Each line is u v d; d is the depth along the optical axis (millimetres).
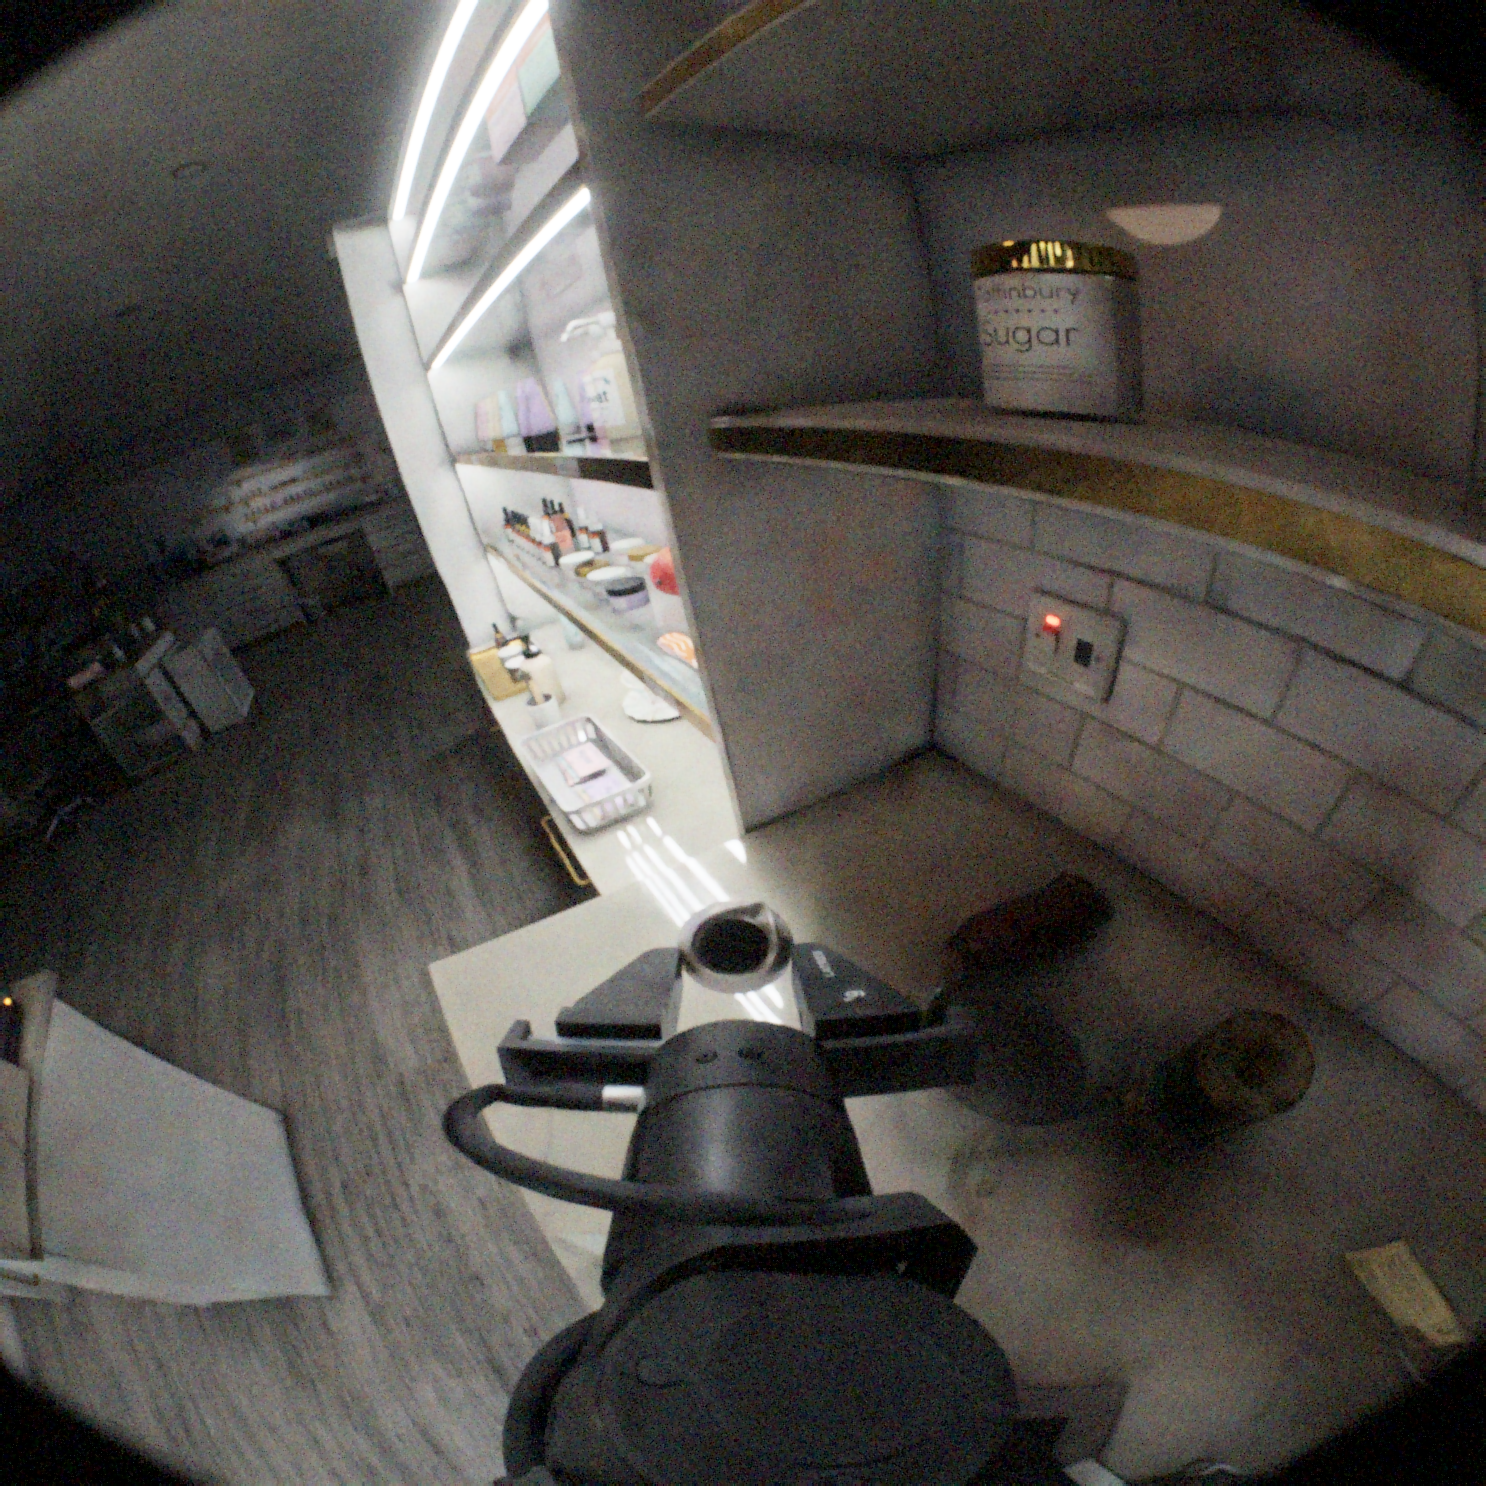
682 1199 73
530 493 1346
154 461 3304
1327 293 145
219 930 1614
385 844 1943
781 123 209
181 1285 352
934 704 651
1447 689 193
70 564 3140
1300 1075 199
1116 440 159
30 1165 288
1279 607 281
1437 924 219
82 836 2214
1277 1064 211
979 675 569
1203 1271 169
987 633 532
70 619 3491
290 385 3605
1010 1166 288
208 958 1502
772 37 104
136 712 2639
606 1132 353
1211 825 394
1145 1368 115
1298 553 118
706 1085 129
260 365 2815
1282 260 151
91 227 462
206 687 2814
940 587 555
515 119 365
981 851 544
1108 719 452
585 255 725
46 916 1672
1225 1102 204
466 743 2447
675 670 1124
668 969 234
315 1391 342
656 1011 185
